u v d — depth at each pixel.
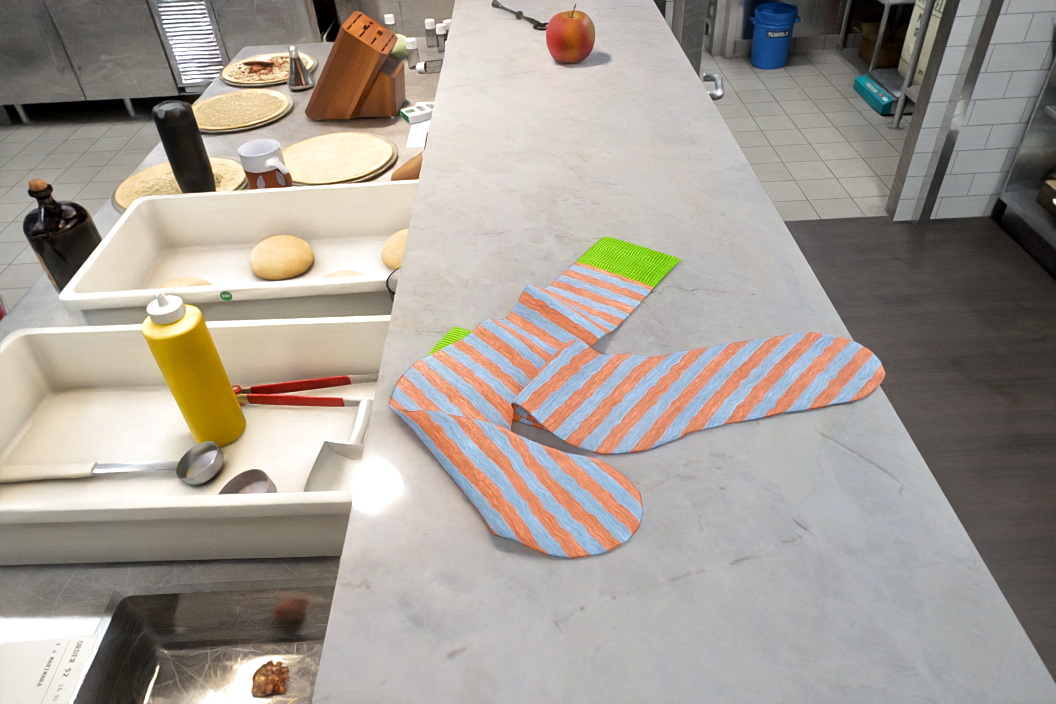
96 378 1.107
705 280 0.549
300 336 1.056
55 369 1.095
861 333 2.609
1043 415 2.263
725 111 4.218
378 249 1.404
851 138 3.864
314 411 1.062
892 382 2.407
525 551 0.371
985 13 2.605
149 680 0.891
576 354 0.465
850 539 0.368
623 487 0.397
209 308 1.154
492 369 0.472
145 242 1.370
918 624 0.331
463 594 0.353
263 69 2.238
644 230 0.609
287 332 1.052
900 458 0.407
